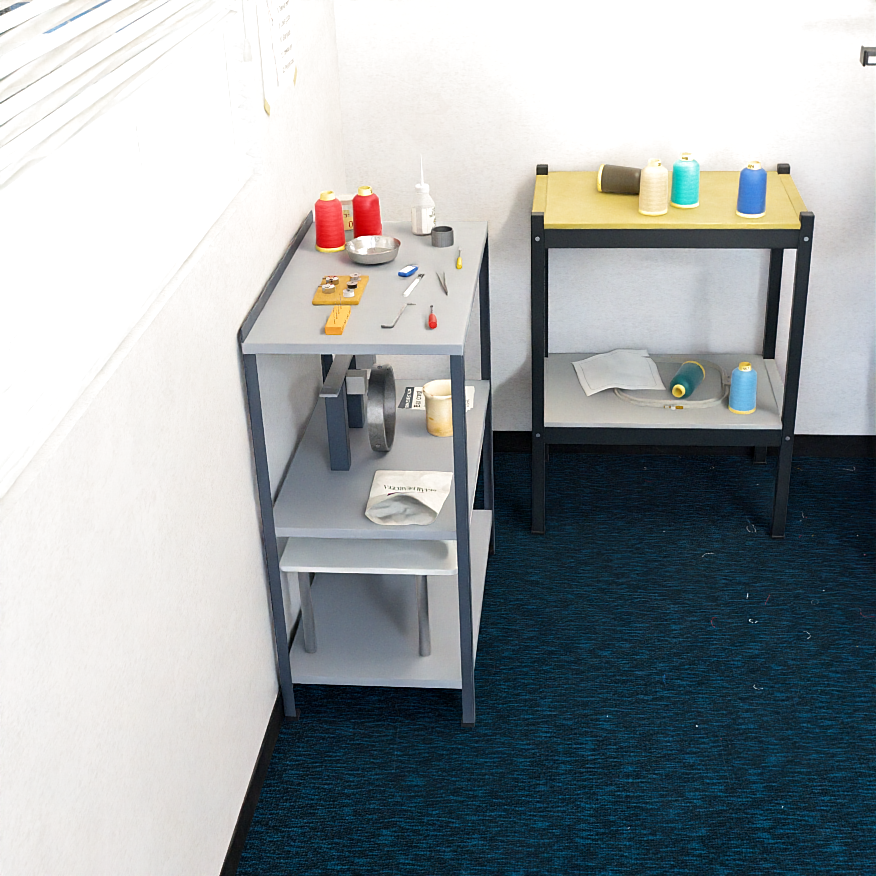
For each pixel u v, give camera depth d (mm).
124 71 1709
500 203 3202
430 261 2514
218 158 2172
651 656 2707
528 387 3425
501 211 3212
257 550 2369
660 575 2970
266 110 2378
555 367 3265
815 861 2190
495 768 2426
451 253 2550
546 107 3083
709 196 2914
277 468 2520
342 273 2473
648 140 3096
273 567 2400
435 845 2259
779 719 2516
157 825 1808
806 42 2957
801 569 2970
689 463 3426
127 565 1678
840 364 3312
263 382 2398
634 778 2388
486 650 2747
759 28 2953
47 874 1424
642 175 2785
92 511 1553
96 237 1633
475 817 2315
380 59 3067
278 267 2444
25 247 1413
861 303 3232
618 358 3253
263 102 2365
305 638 2564
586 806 2329
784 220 2752
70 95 1504
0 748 1305
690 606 2859
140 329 1739
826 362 3313
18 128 1377
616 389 3142
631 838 2256
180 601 1907
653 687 2618
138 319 1749
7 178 1344
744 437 2973
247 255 2268
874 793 2327
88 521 1541
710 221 2761
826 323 3265
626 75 3031
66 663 1477
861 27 2929
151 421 1767
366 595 2747
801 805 2309
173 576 1872
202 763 2028
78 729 1514
